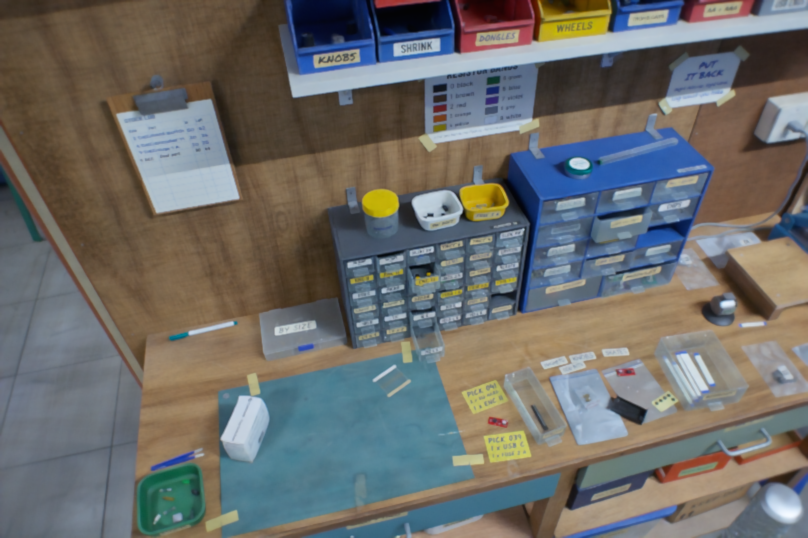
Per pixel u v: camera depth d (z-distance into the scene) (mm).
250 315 1307
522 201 1151
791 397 1107
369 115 1045
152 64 897
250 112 989
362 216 1131
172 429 1109
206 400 1153
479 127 1115
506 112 1106
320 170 1100
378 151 1101
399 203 1155
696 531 1640
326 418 1114
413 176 1159
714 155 1312
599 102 1141
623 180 1092
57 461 1941
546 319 1268
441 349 1184
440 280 1176
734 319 1245
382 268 1097
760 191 1434
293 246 1209
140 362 1337
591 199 1125
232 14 875
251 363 1213
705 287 1316
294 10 872
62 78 878
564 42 818
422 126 1086
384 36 768
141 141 960
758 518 878
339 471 1037
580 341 1223
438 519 1088
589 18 810
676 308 1276
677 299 1294
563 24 808
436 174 1169
